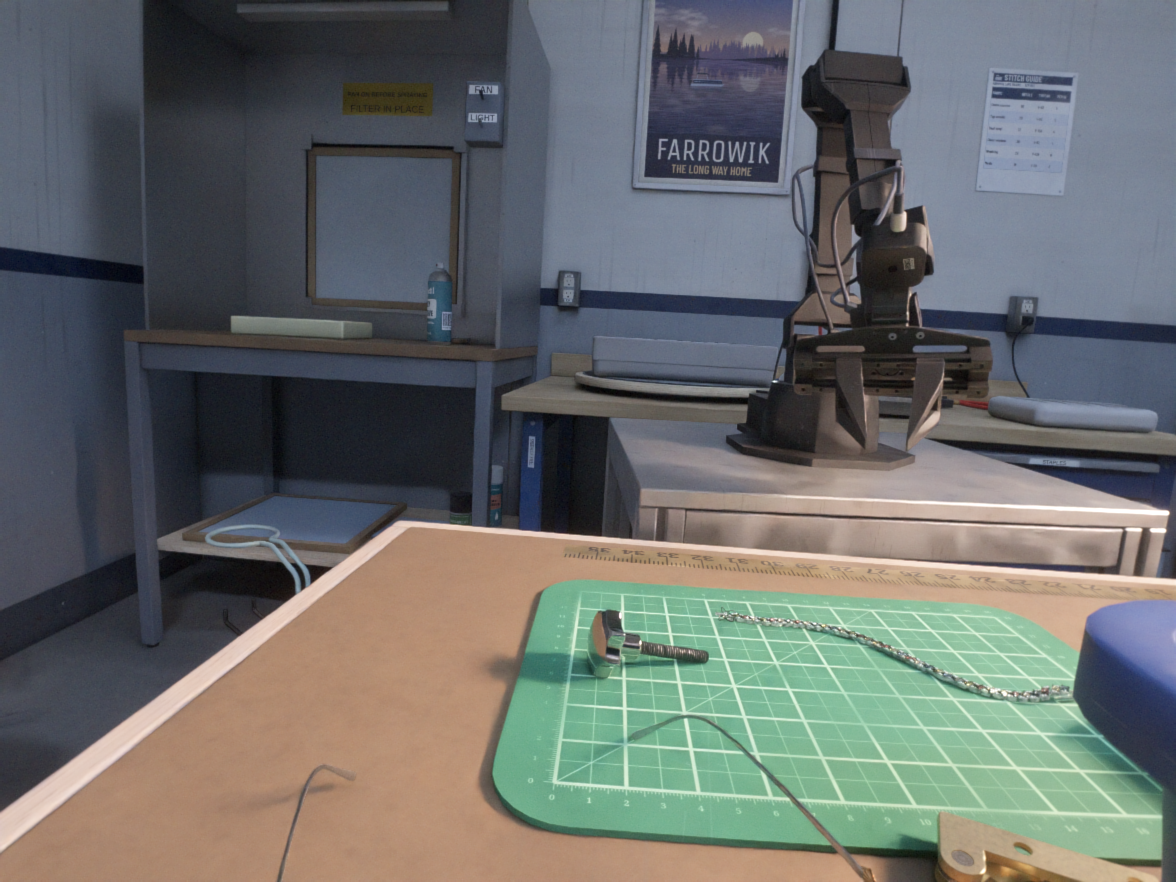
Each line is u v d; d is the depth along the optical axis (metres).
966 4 2.026
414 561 0.449
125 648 1.837
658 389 1.590
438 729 0.262
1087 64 2.019
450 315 1.819
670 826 0.212
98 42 1.882
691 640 0.347
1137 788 0.238
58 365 1.848
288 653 0.314
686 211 2.202
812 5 2.070
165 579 2.339
